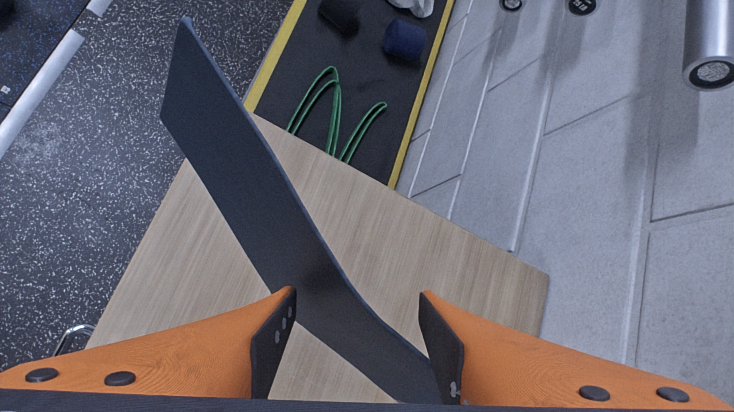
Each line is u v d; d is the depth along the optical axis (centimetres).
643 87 62.8
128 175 127.0
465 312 13.5
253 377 10.6
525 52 95.8
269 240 17.8
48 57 124.2
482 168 89.9
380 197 53.0
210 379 8.4
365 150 118.7
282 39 116.0
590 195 62.4
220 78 13.7
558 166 70.8
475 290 55.7
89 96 127.0
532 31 97.2
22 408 5.4
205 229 44.3
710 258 44.7
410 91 128.8
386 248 51.9
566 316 56.9
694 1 46.7
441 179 103.3
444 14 141.1
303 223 14.5
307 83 115.8
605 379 8.0
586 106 71.3
